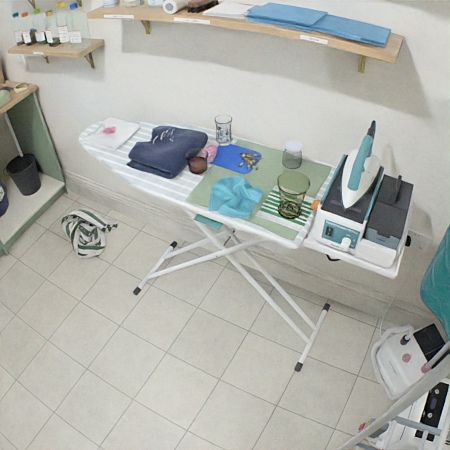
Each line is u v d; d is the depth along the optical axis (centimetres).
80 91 192.0
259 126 152.4
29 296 209.3
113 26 150.7
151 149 140.9
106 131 155.7
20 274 220.5
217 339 189.7
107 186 242.9
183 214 220.6
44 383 172.1
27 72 204.0
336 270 187.0
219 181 129.6
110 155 148.1
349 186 105.5
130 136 154.3
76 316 200.3
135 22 144.2
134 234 239.9
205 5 111.9
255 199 125.8
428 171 125.0
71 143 231.0
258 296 206.1
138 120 185.6
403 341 153.7
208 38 134.6
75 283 215.5
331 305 199.4
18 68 205.8
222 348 186.2
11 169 246.9
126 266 223.1
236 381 173.7
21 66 202.9
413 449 106.0
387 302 180.0
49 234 242.8
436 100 106.2
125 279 216.8
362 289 185.1
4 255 231.4
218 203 126.5
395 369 150.9
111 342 189.5
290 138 148.7
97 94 187.1
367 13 99.3
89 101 194.1
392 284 172.8
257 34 124.0
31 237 241.6
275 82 134.5
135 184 135.7
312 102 132.6
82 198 265.0
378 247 105.4
